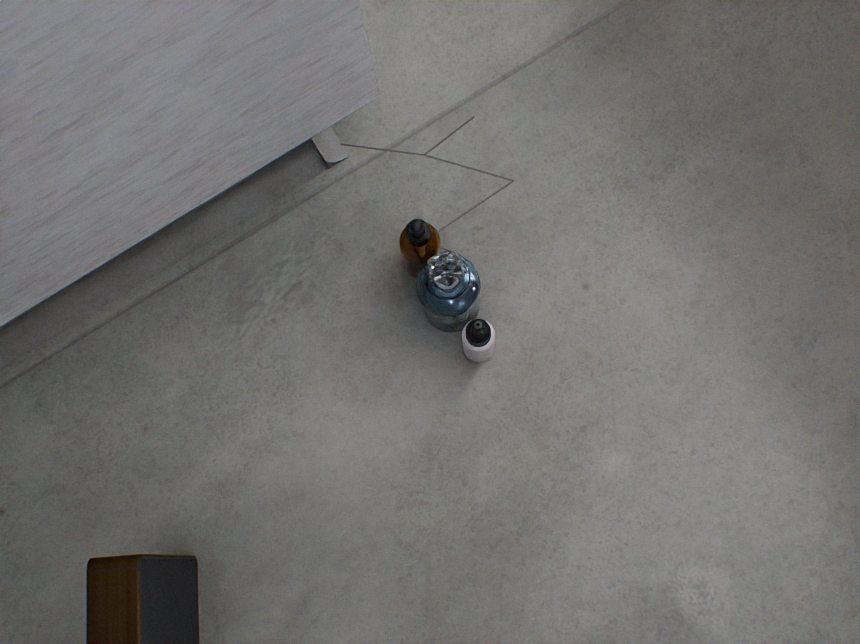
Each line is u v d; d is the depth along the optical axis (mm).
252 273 1033
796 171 1025
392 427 992
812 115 1037
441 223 1034
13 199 740
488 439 985
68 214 801
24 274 843
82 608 971
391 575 963
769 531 953
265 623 959
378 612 956
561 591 951
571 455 977
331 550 970
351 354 1010
